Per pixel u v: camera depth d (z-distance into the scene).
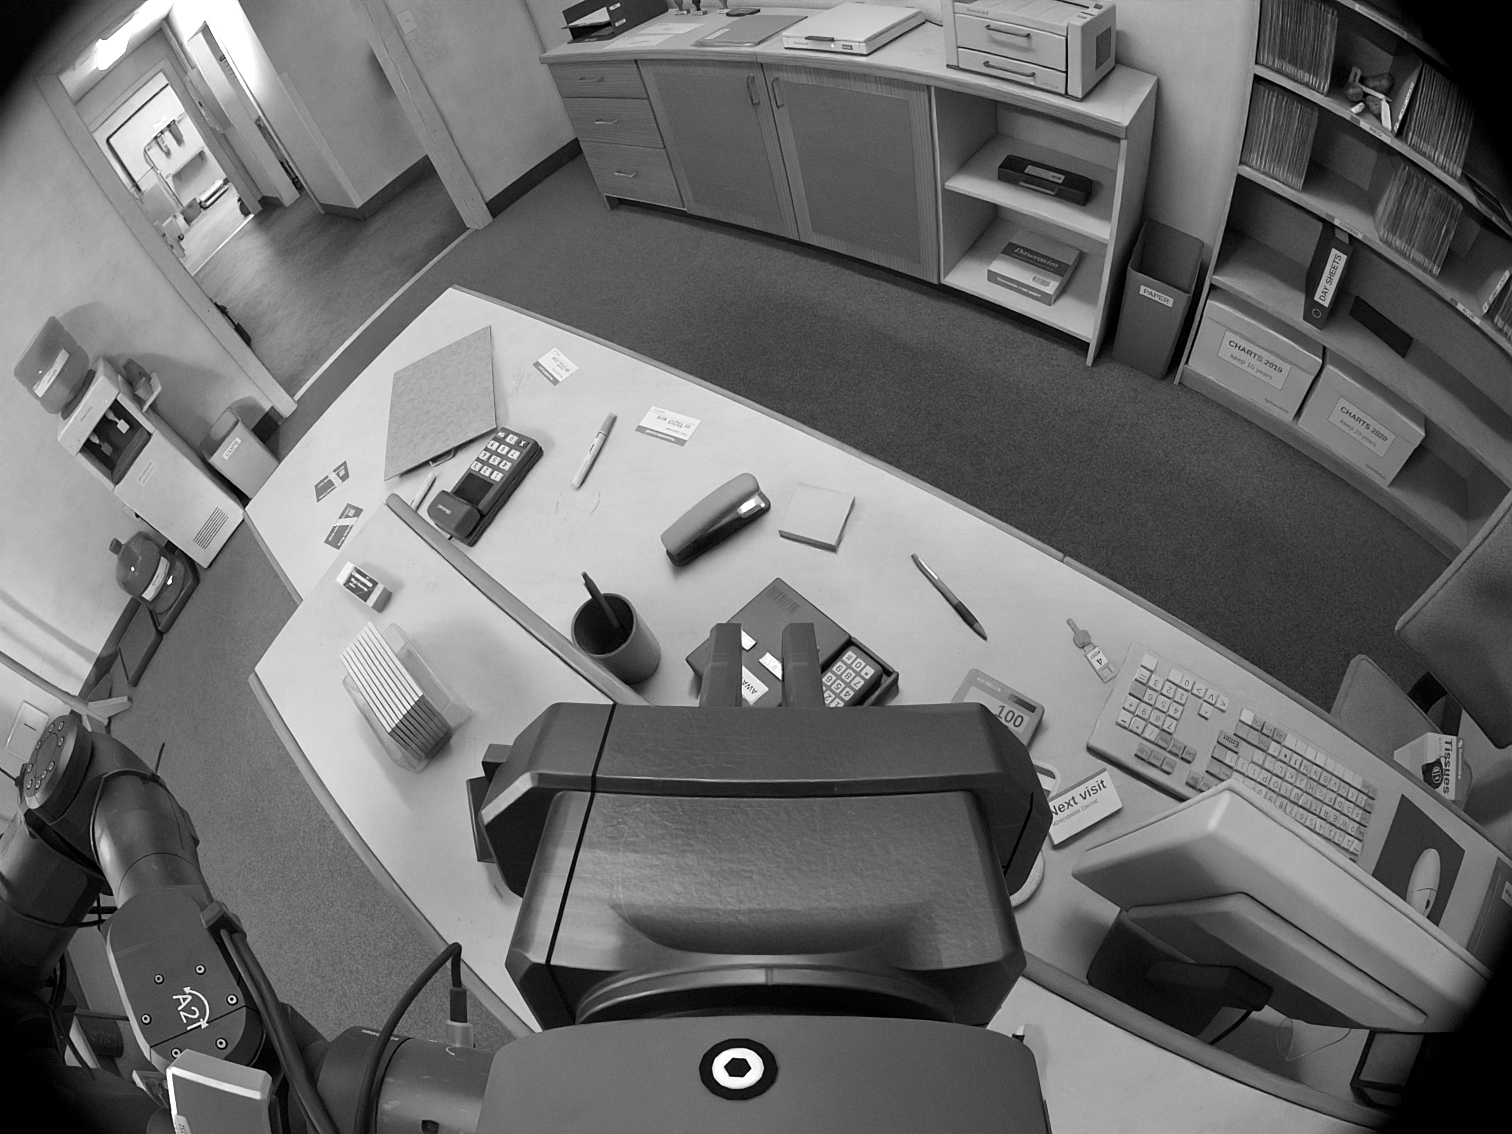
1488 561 0.514
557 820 0.117
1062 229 1.952
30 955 0.193
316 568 1.068
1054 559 0.806
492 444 1.050
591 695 0.478
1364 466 1.352
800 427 0.983
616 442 1.042
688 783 0.124
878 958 0.087
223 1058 0.129
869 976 0.083
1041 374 1.859
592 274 2.524
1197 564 1.480
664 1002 0.084
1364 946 0.212
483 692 0.496
